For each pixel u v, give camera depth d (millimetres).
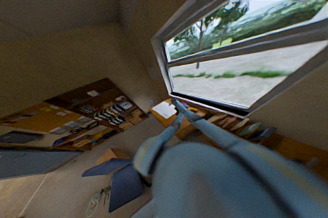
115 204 792
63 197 1334
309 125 426
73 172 1688
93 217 1022
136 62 1492
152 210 545
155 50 958
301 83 347
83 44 1030
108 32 1073
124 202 785
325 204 122
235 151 245
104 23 1007
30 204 1406
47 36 867
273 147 506
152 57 1090
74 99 1239
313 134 440
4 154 1218
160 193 179
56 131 1516
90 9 761
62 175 1711
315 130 423
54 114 1348
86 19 857
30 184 1775
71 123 1592
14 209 1420
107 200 1121
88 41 1035
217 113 918
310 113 392
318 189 131
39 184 1701
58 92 1207
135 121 2279
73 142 1885
